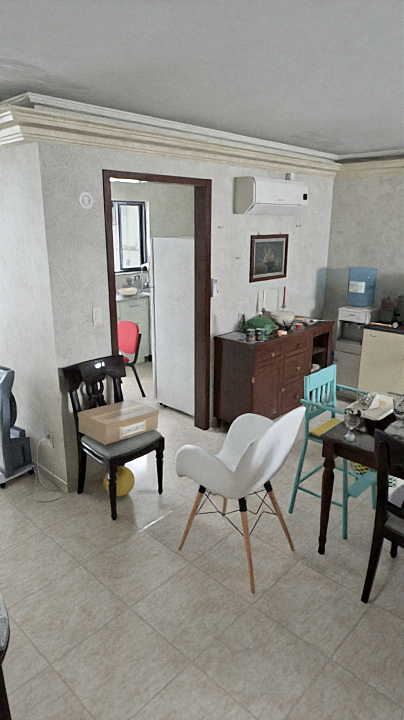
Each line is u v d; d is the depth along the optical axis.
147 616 2.235
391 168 4.482
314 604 2.309
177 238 4.066
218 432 4.165
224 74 2.134
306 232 4.774
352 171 4.750
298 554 2.653
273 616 2.238
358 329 4.831
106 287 3.127
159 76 2.168
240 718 1.780
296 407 4.420
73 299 2.963
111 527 2.878
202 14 1.509
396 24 1.579
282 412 4.248
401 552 2.673
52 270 2.819
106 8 1.469
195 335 4.025
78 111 2.706
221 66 2.022
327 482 2.505
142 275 6.501
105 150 2.919
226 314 4.101
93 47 1.804
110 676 1.941
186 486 3.322
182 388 4.416
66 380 2.947
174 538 2.781
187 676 1.943
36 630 2.156
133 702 1.837
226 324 4.129
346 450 2.405
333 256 5.134
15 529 2.855
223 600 2.331
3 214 3.053
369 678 1.938
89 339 3.111
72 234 2.868
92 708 1.814
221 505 3.104
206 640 2.109
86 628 2.168
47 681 1.919
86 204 2.892
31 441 3.482
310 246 4.883
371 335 4.476
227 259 3.966
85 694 1.867
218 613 2.254
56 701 1.840
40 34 1.679
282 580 2.461
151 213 6.407
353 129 3.421
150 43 1.760
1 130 2.602
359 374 4.644
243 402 3.941
